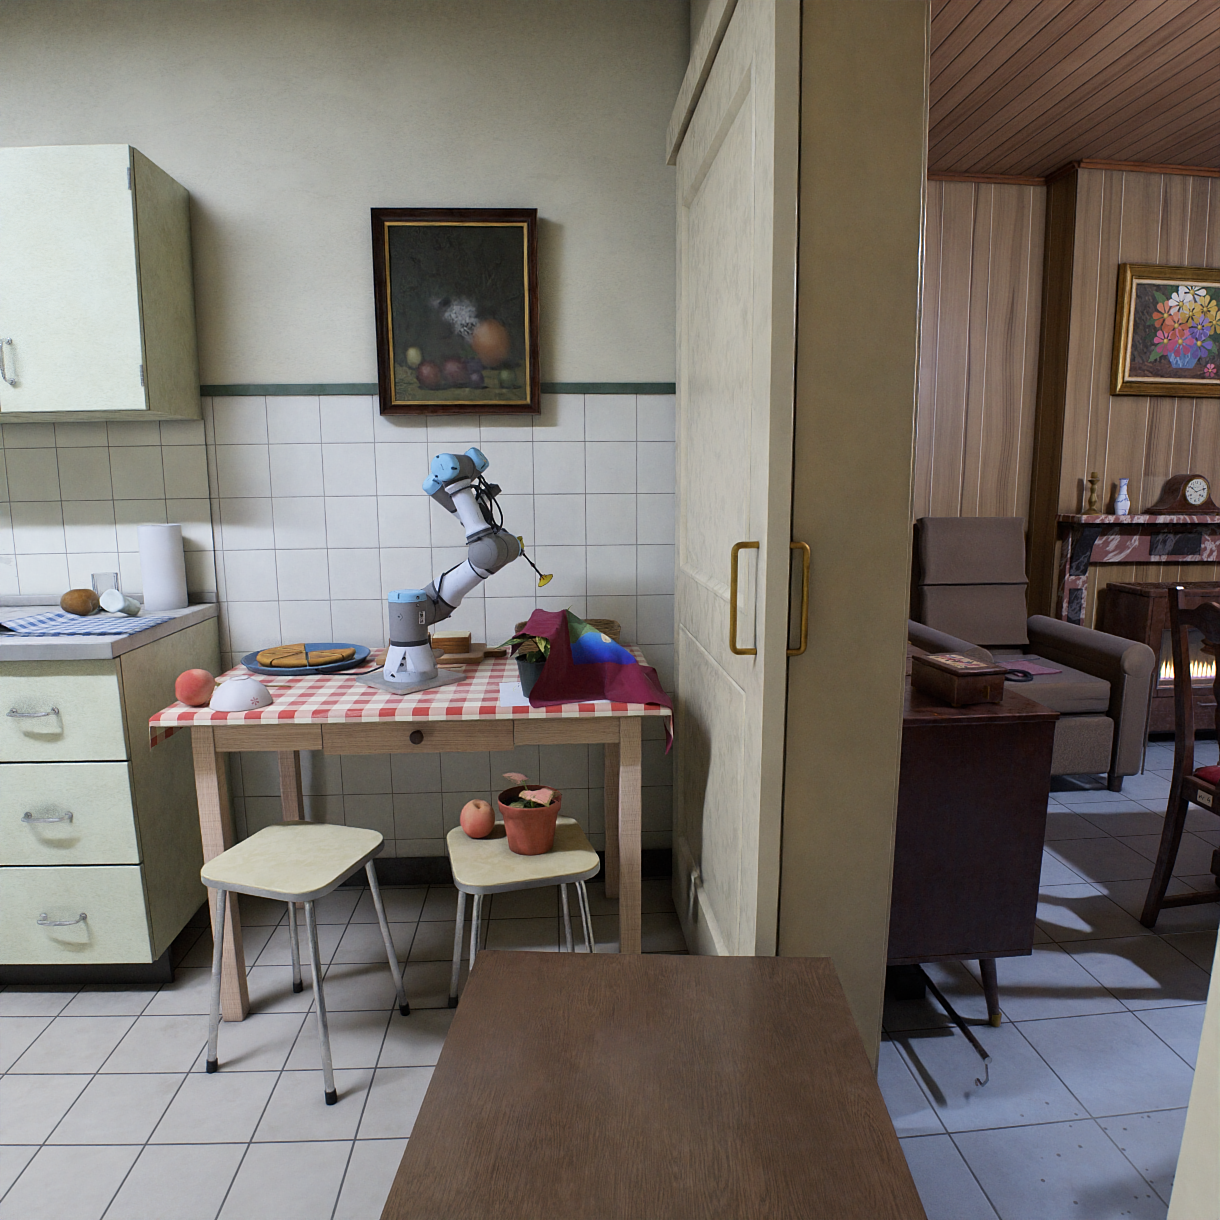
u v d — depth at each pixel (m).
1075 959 2.066
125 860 1.854
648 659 2.456
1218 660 1.944
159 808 1.962
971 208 3.852
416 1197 0.886
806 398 1.314
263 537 2.319
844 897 1.463
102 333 1.893
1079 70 2.786
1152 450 3.853
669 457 2.363
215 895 1.796
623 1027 1.180
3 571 2.274
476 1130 0.985
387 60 2.137
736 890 1.523
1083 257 3.681
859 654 1.390
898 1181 0.900
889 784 1.433
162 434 2.246
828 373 1.310
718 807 1.732
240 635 2.359
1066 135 3.340
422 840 2.499
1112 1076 1.641
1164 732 3.706
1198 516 3.700
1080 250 3.674
